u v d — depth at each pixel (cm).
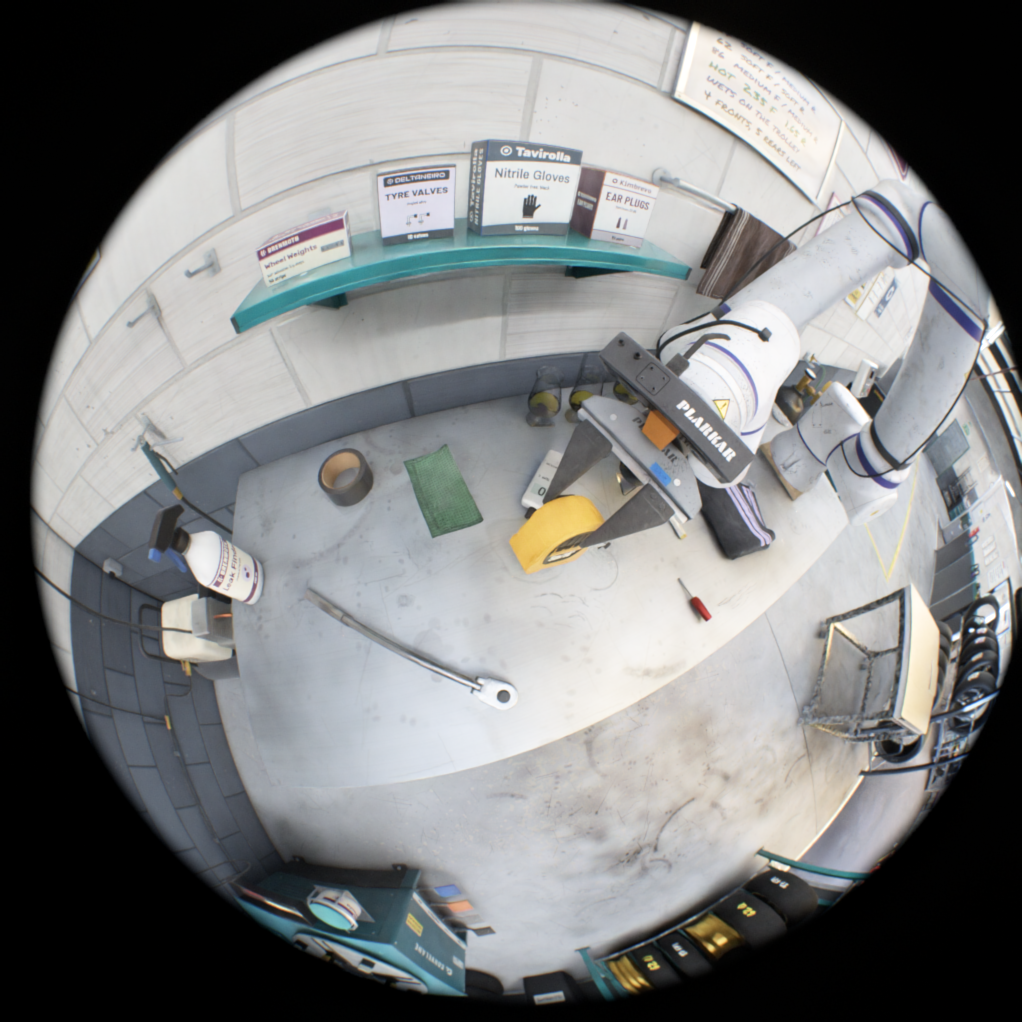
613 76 11.2
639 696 41.9
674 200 34.2
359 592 44.6
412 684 39.3
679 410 17.9
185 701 55.6
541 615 47.1
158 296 12.6
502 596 47.8
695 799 90.4
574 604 48.5
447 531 51.7
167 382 24.5
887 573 170.0
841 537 179.8
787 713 112.0
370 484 52.8
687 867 65.4
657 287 52.9
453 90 12.1
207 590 56.8
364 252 22.6
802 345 86.9
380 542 49.2
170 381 24.9
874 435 34.5
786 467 67.4
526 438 63.4
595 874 68.3
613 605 49.1
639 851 75.5
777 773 92.4
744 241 35.5
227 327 26.7
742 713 113.9
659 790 94.4
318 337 38.3
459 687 40.2
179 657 46.1
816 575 158.9
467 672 41.4
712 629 48.3
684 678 123.4
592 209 26.6
